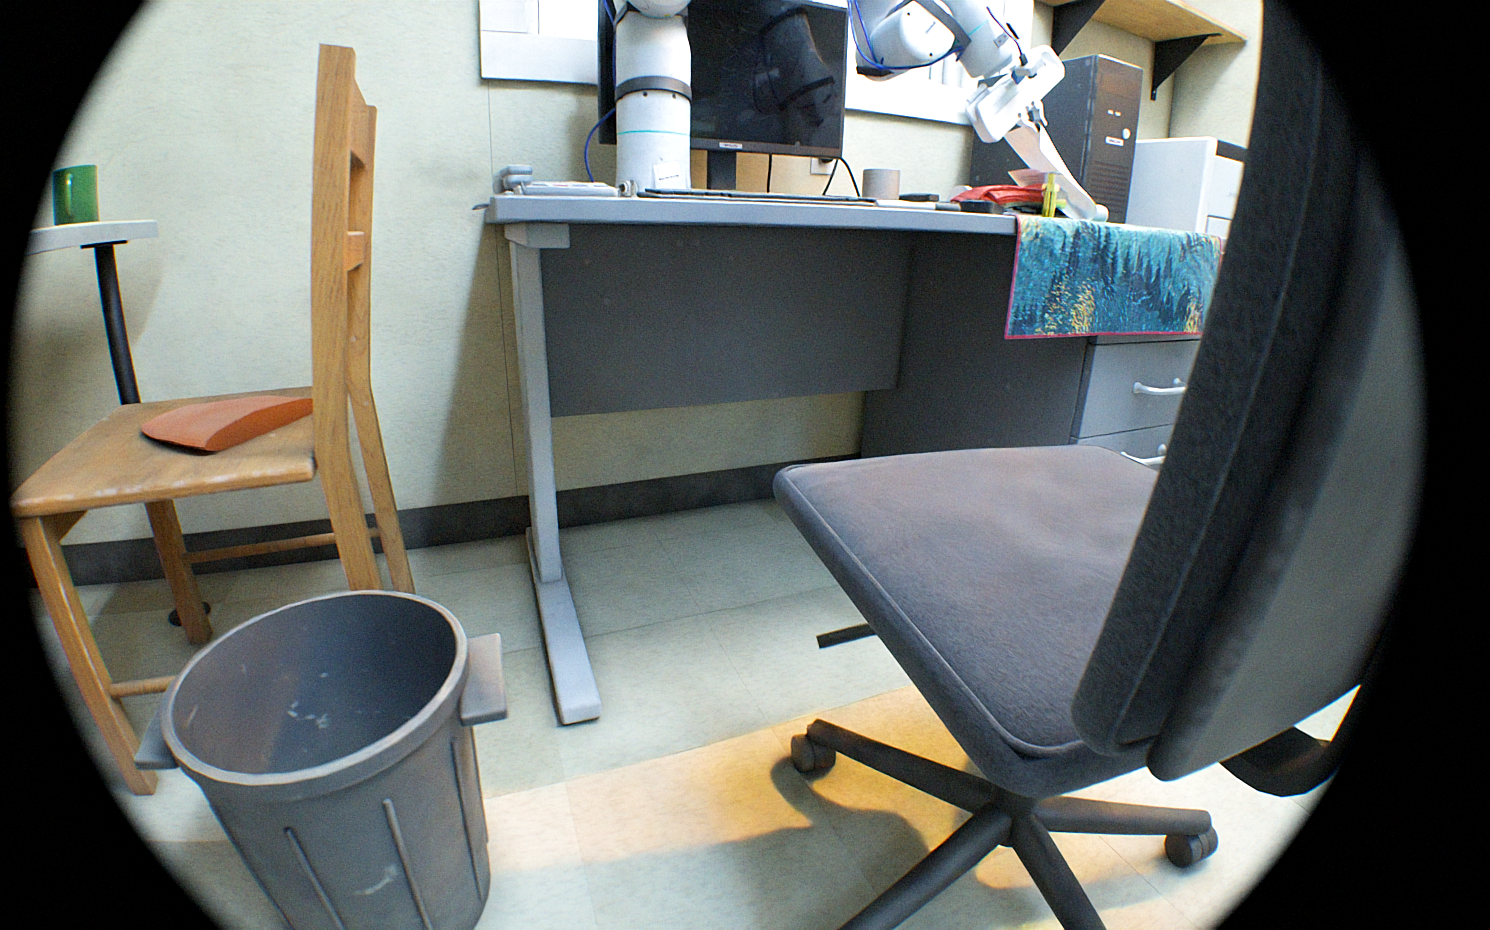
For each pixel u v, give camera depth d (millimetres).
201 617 998
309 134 1075
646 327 1256
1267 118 178
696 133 1171
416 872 503
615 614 1166
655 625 1136
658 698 956
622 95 975
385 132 1123
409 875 492
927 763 707
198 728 495
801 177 1452
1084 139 1215
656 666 1028
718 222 696
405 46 1090
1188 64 1738
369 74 1082
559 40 1169
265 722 591
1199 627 242
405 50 1092
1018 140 1126
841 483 620
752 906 637
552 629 1054
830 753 810
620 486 1516
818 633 1122
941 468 649
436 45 1108
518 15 1129
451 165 1184
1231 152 1196
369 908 479
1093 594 425
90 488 581
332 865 448
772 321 1354
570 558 1359
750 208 704
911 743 870
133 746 665
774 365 1388
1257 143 184
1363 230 161
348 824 444
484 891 615
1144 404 1104
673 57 954
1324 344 181
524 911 619
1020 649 377
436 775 508
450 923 552
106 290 875
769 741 876
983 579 447
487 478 1394
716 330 1313
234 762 542
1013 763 310
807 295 1366
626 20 960
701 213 686
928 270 1386
